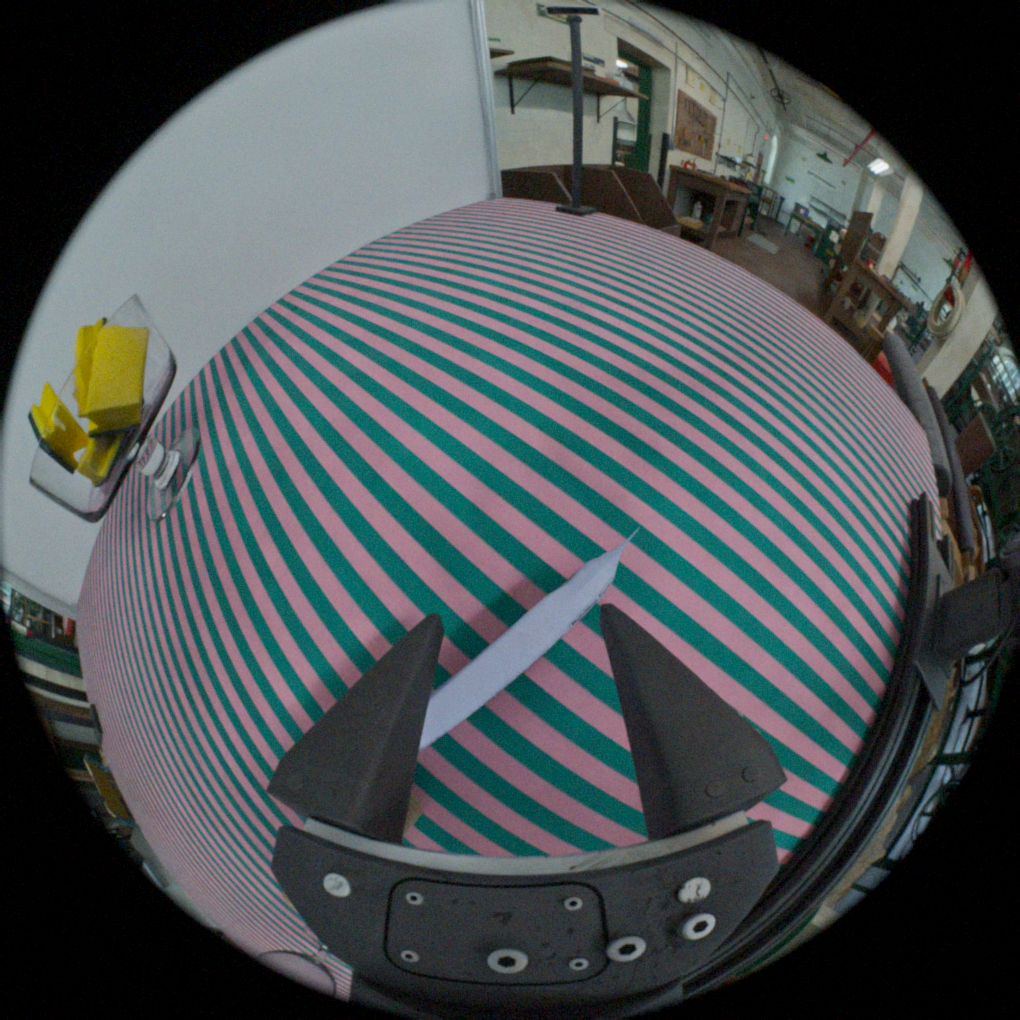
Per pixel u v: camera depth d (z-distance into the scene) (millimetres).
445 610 165
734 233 2427
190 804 77
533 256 330
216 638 156
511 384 228
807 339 268
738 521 176
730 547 169
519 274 307
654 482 190
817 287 2199
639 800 114
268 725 133
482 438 209
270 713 137
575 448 202
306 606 167
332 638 159
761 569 161
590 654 152
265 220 242
